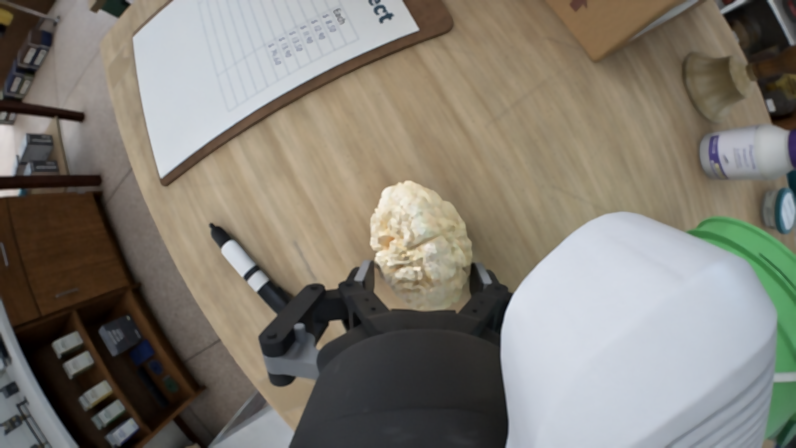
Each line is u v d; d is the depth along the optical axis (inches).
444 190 9.30
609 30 6.48
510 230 9.32
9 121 45.82
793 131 3.83
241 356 10.78
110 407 31.25
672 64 7.80
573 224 9.13
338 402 2.40
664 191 8.64
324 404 2.50
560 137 8.75
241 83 9.05
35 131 47.29
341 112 9.16
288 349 4.66
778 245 3.39
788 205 6.68
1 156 50.81
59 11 40.95
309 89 9.00
